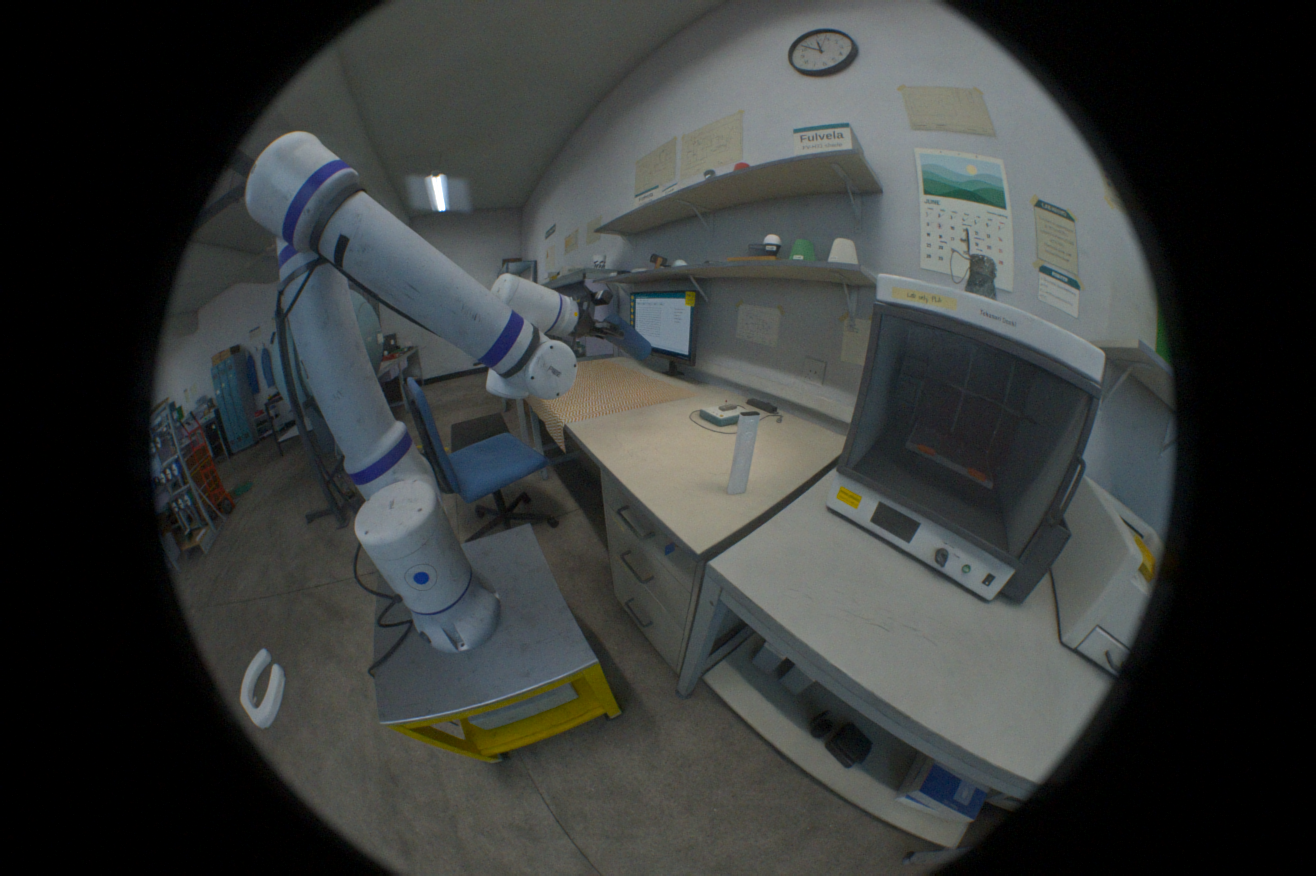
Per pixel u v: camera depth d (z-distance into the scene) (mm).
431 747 347
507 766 398
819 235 747
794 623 312
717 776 446
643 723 626
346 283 240
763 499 568
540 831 213
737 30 415
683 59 719
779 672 633
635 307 1460
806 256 687
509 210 3879
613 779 434
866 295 697
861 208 590
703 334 1335
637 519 667
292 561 655
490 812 220
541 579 541
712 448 767
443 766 304
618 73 1040
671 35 627
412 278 237
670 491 589
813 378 932
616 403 1062
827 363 881
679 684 689
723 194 853
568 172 2153
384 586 408
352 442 299
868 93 324
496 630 410
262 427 1774
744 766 469
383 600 376
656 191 1040
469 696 276
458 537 1290
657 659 856
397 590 278
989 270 249
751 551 440
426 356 4048
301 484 1268
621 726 611
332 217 114
